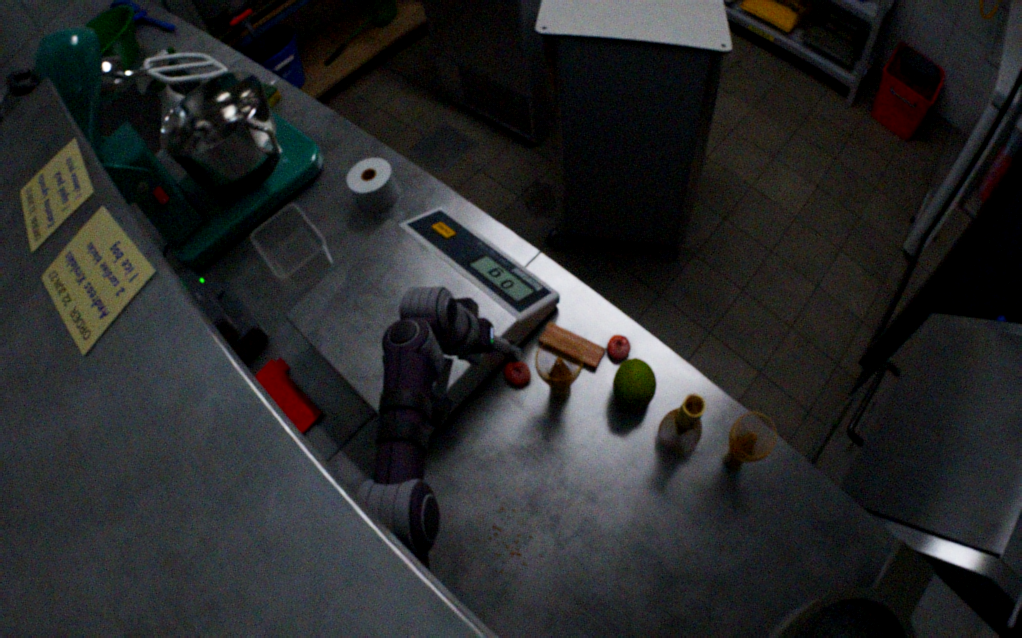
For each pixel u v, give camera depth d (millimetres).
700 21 1163
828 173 1983
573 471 773
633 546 720
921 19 1791
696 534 714
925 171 1937
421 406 477
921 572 577
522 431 806
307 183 1056
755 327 1766
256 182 1003
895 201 1894
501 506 766
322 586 236
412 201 1000
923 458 797
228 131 1048
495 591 719
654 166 1523
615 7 1210
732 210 1960
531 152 2177
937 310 1102
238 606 235
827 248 1848
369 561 239
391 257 848
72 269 338
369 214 1001
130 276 325
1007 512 600
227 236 988
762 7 2150
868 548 659
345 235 989
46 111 451
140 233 342
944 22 1697
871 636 605
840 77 2046
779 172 2009
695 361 1748
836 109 2122
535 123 2077
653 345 833
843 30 2019
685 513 728
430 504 438
